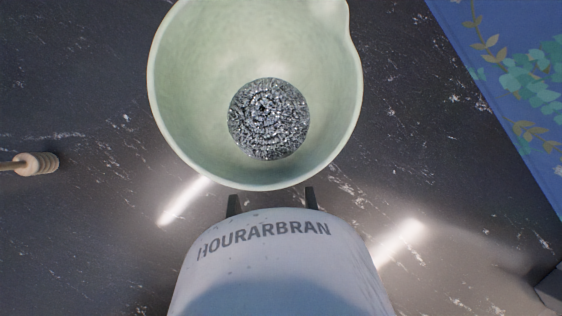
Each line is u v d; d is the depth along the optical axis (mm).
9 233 236
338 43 179
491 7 219
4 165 190
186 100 211
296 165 207
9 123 229
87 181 240
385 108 270
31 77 228
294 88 205
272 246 75
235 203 116
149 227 251
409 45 267
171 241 254
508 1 206
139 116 241
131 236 249
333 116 209
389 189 278
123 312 255
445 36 271
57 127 234
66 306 248
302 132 200
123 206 246
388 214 280
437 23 269
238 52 228
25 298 242
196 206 255
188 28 177
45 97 230
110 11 231
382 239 282
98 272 248
